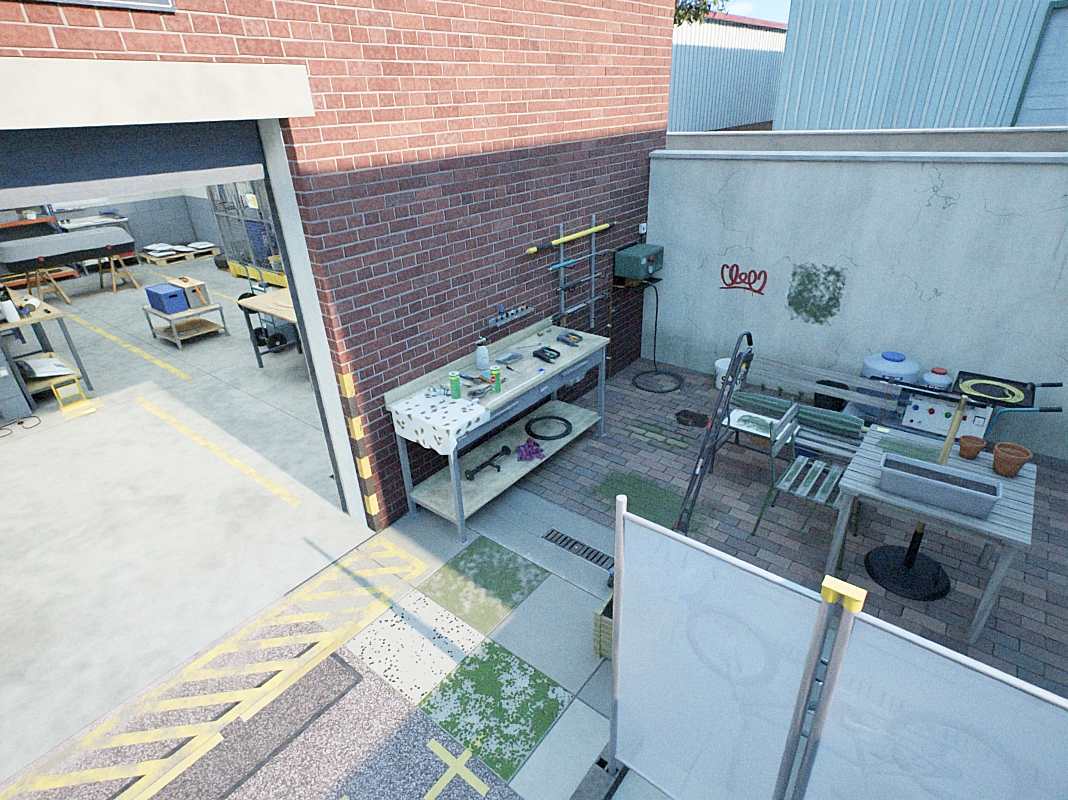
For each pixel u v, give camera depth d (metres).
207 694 2.965
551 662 3.041
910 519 3.934
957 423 3.006
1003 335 4.408
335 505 4.322
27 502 4.529
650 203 5.772
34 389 5.958
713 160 5.238
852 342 5.086
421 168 3.528
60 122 2.196
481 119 3.801
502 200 4.148
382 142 3.274
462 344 4.209
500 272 4.336
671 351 6.265
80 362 6.190
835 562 3.351
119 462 4.995
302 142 2.921
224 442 5.223
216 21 2.505
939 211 4.363
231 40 2.566
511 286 4.472
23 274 10.328
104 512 4.370
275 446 5.123
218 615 3.424
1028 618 3.183
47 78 2.139
